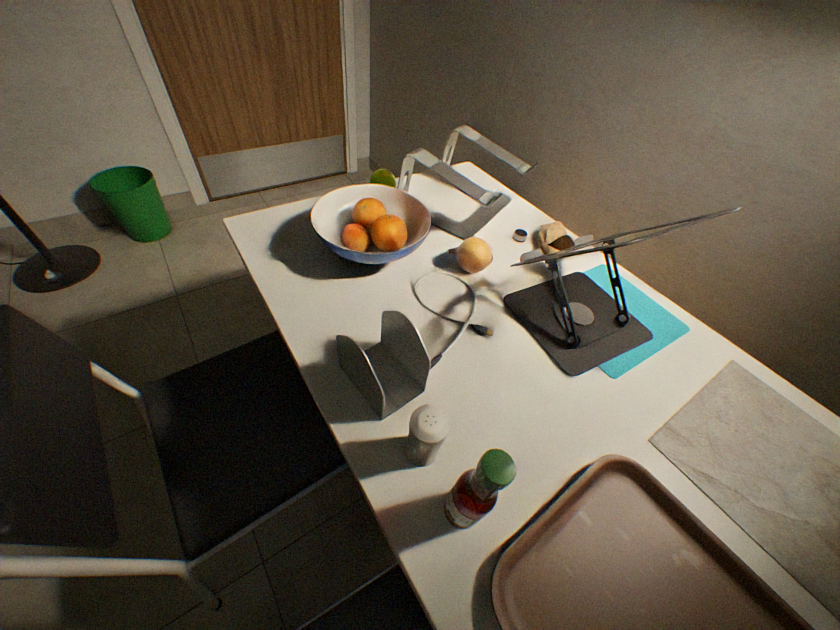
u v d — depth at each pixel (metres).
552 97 1.220
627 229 1.174
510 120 1.398
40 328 0.573
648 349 0.652
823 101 0.735
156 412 0.774
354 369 0.507
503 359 0.608
